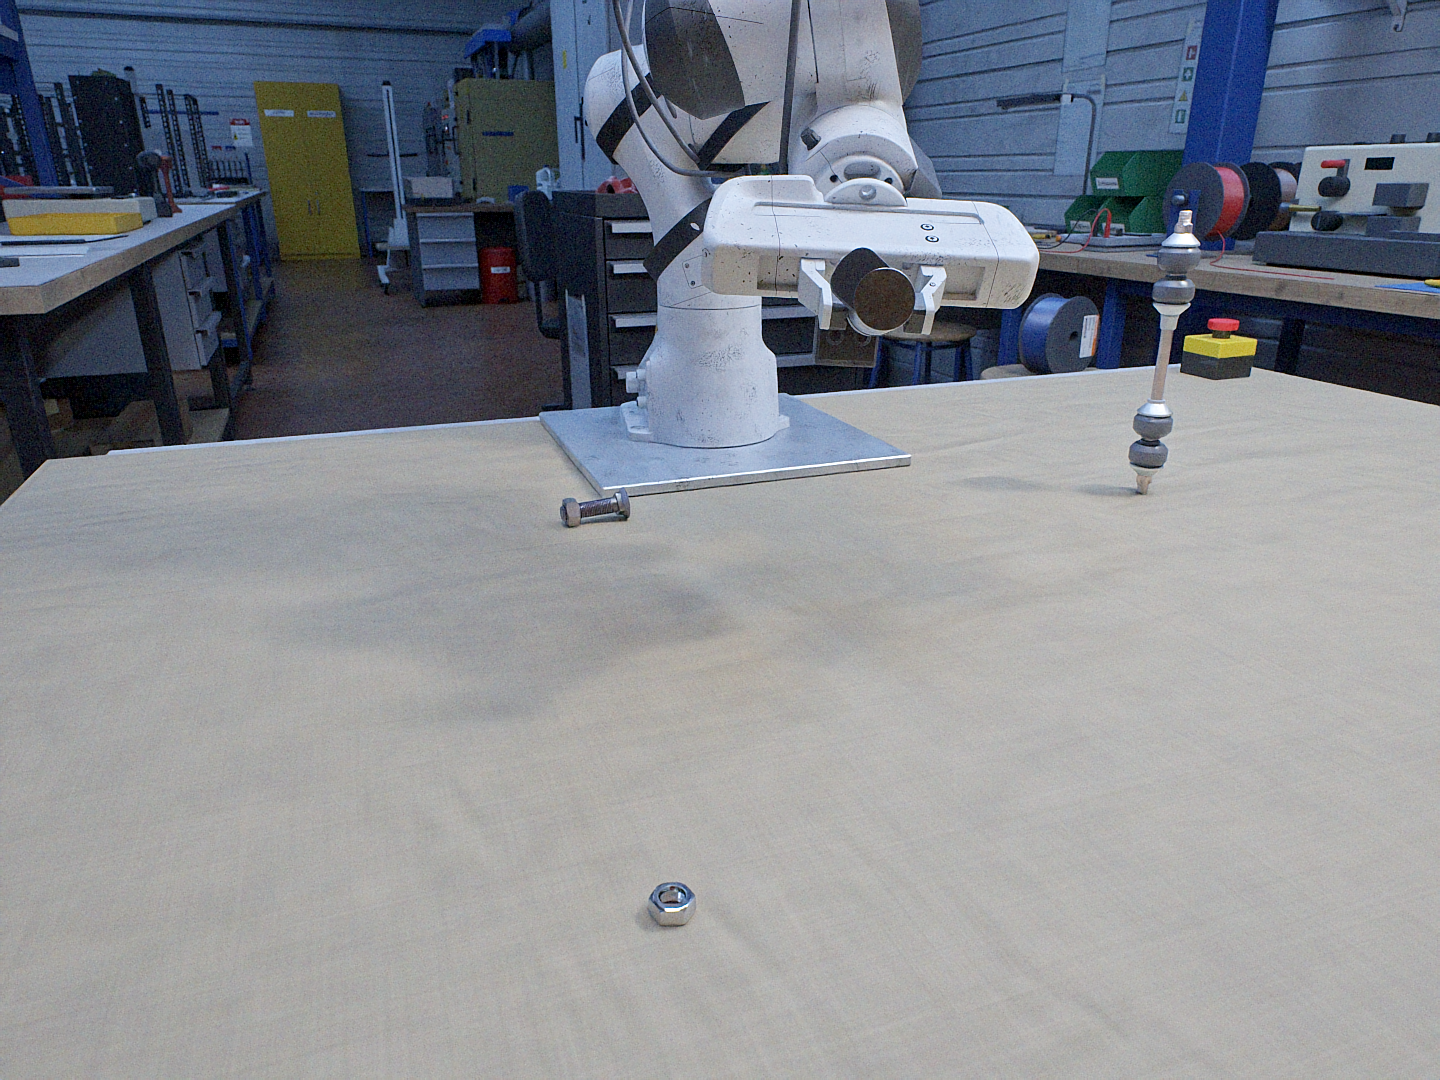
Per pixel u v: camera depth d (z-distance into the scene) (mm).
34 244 2043
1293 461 1022
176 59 11198
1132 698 563
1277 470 991
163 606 683
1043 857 432
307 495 917
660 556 771
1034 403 1280
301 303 7953
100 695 567
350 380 5020
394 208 12499
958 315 3462
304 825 454
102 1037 344
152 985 366
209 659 609
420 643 629
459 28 12105
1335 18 2543
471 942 385
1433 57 2325
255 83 11147
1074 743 519
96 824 456
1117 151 2992
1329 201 2074
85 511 874
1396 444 1084
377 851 437
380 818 459
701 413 1022
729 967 373
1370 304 1750
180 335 3139
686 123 938
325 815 461
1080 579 727
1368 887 415
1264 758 506
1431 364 2423
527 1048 339
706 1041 341
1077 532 822
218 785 484
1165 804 469
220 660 608
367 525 839
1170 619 662
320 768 497
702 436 1025
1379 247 1898
